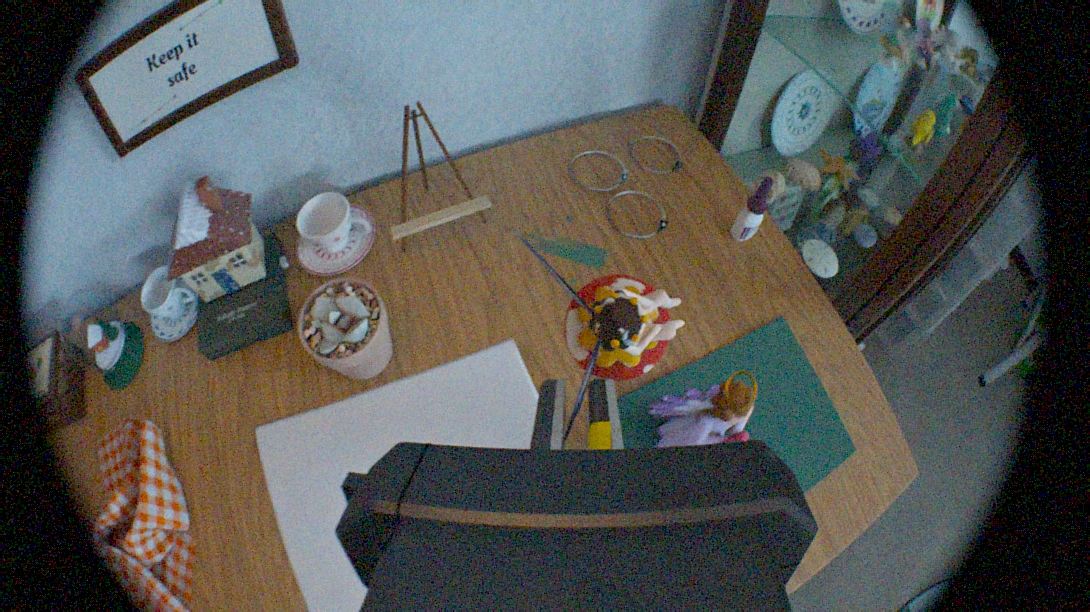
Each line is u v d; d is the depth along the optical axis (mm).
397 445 111
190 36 249
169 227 393
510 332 393
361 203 465
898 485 305
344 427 347
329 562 288
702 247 439
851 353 378
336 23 325
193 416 340
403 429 349
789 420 345
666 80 536
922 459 981
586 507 90
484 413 357
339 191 481
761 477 92
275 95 352
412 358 380
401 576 75
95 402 331
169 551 265
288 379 366
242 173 398
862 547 874
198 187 306
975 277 776
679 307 406
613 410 147
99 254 353
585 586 73
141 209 354
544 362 380
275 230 449
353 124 420
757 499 85
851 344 383
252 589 265
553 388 164
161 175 342
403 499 93
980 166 225
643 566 76
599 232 446
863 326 415
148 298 365
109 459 299
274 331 380
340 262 423
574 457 106
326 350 316
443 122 467
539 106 501
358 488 109
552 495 94
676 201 468
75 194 282
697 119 589
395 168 491
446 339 389
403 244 425
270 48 301
